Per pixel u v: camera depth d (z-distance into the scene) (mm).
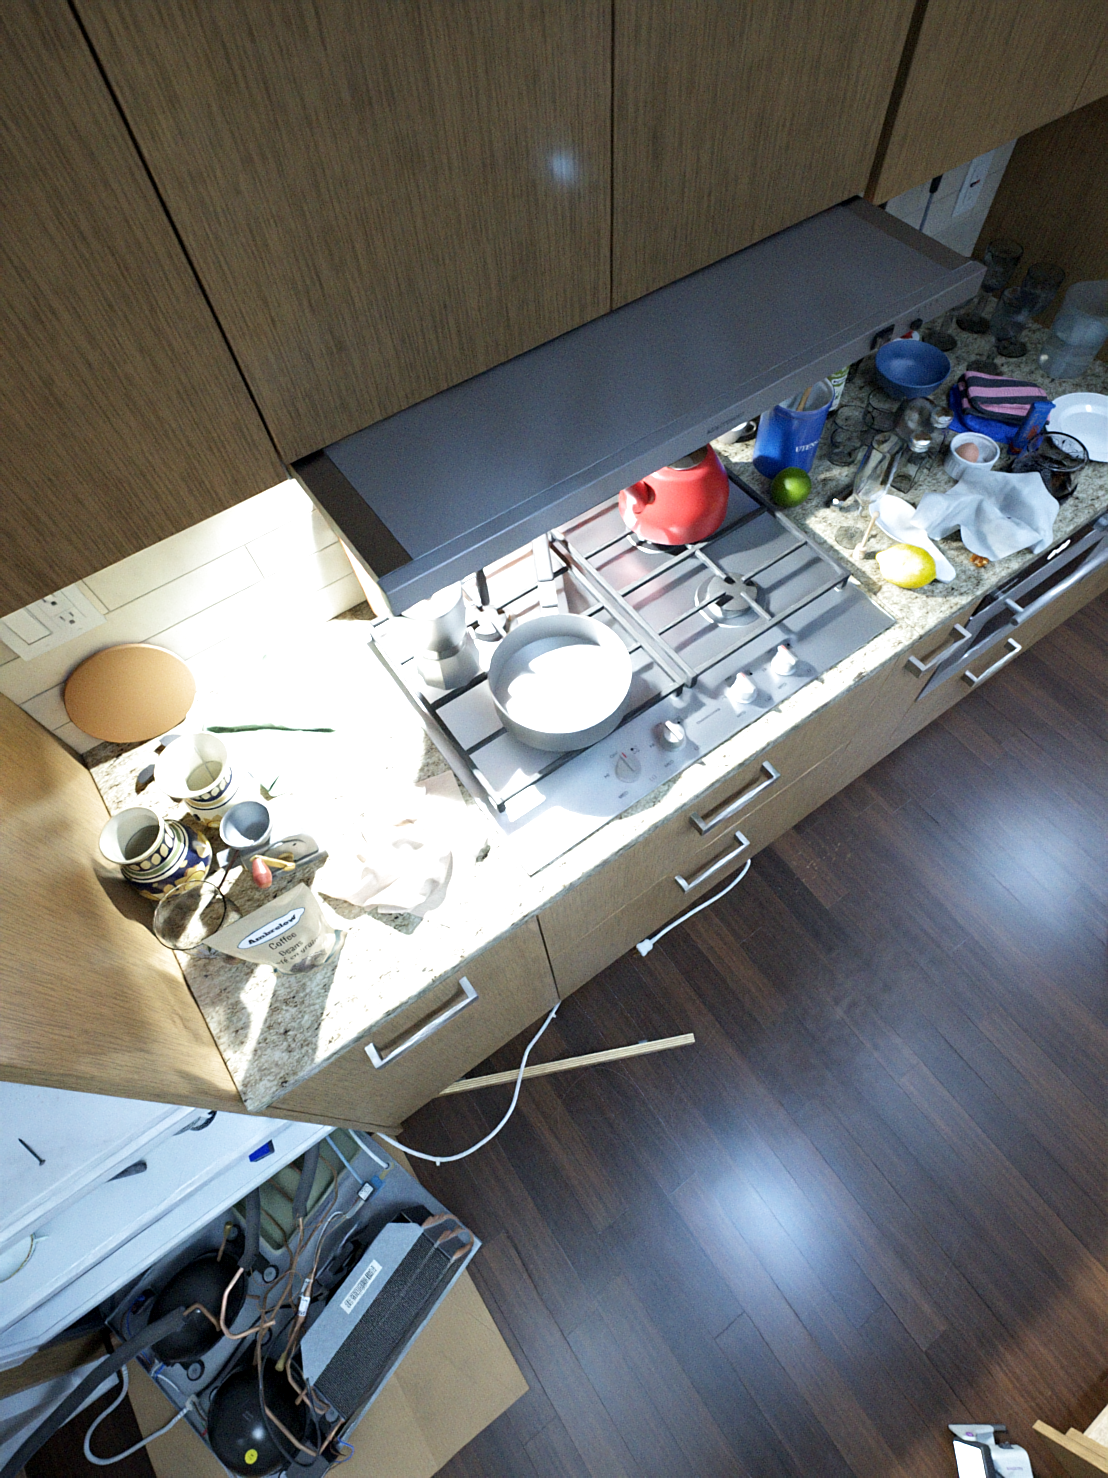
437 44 587
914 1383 1559
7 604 696
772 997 1924
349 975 1072
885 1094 1813
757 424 1587
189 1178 1279
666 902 1739
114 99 510
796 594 1369
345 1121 1400
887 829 2129
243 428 711
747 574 1342
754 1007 1913
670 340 853
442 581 723
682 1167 1751
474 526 727
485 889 1127
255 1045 1031
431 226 682
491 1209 1720
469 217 697
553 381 825
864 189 977
